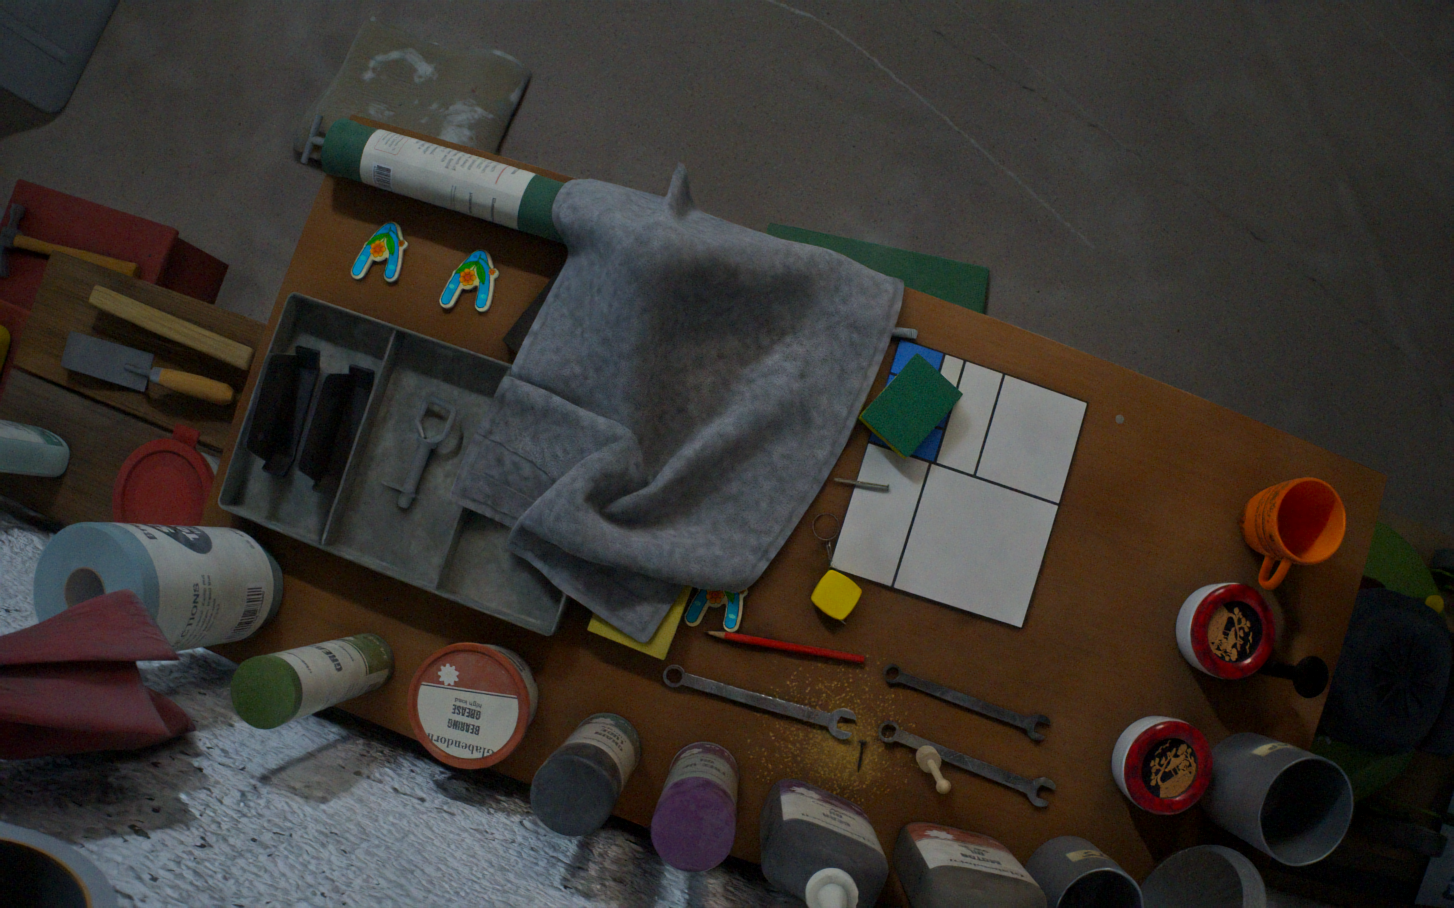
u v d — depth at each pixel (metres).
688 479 0.952
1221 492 0.982
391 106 1.784
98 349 1.207
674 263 0.884
